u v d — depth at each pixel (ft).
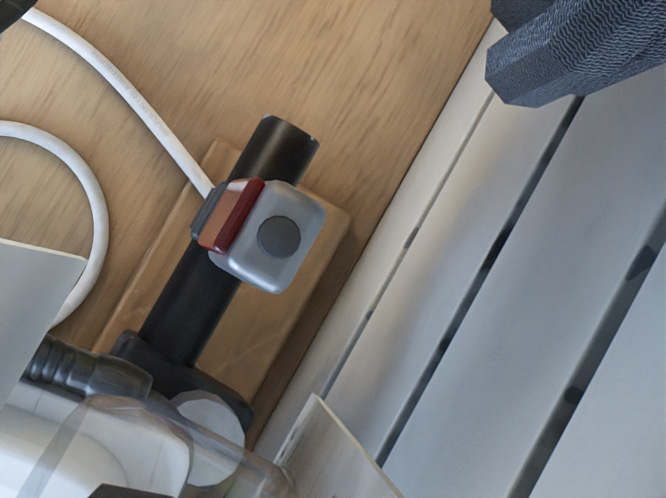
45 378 0.890
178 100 1.808
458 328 1.272
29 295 0.548
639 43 0.768
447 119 1.752
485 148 1.495
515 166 1.349
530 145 1.341
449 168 1.618
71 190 1.793
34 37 1.819
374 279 1.643
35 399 0.899
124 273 1.779
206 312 1.370
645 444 0.791
